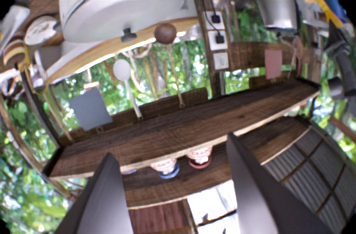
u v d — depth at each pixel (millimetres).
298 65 449
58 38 512
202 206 900
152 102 457
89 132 450
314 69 675
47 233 963
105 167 56
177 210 905
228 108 444
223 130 347
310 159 747
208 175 539
